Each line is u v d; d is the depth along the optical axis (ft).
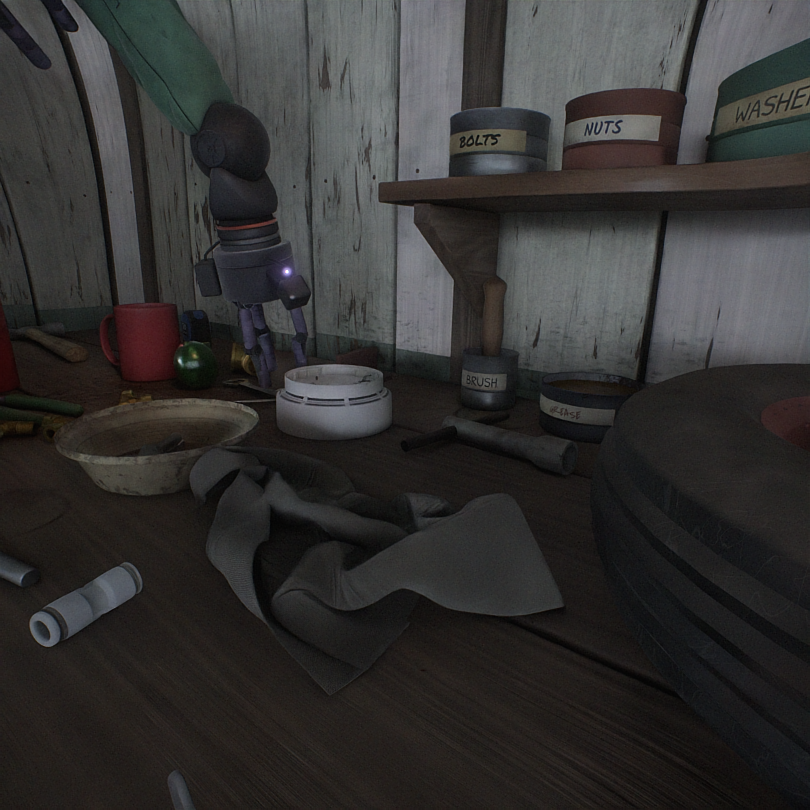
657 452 0.640
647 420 0.734
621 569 0.639
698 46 1.684
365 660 0.767
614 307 2.013
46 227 3.921
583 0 1.846
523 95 2.038
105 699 0.697
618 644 0.828
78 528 1.116
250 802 0.572
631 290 1.963
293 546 1.038
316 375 1.953
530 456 1.496
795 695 0.426
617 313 2.011
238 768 0.608
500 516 0.909
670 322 1.906
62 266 4.045
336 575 0.877
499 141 1.633
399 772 0.610
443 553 0.845
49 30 3.839
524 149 1.650
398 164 2.459
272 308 3.212
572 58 1.903
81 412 1.841
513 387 2.070
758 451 0.571
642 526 0.604
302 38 2.625
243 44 2.880
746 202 1.445
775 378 0.966
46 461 1.456
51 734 0.657
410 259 2.527
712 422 0.671
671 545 0.550
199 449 1.226
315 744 0.642
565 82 1.935
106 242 4.315
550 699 0.721
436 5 2.168
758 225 1.682
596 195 1.447
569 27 1.887
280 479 1.138
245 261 1.785
